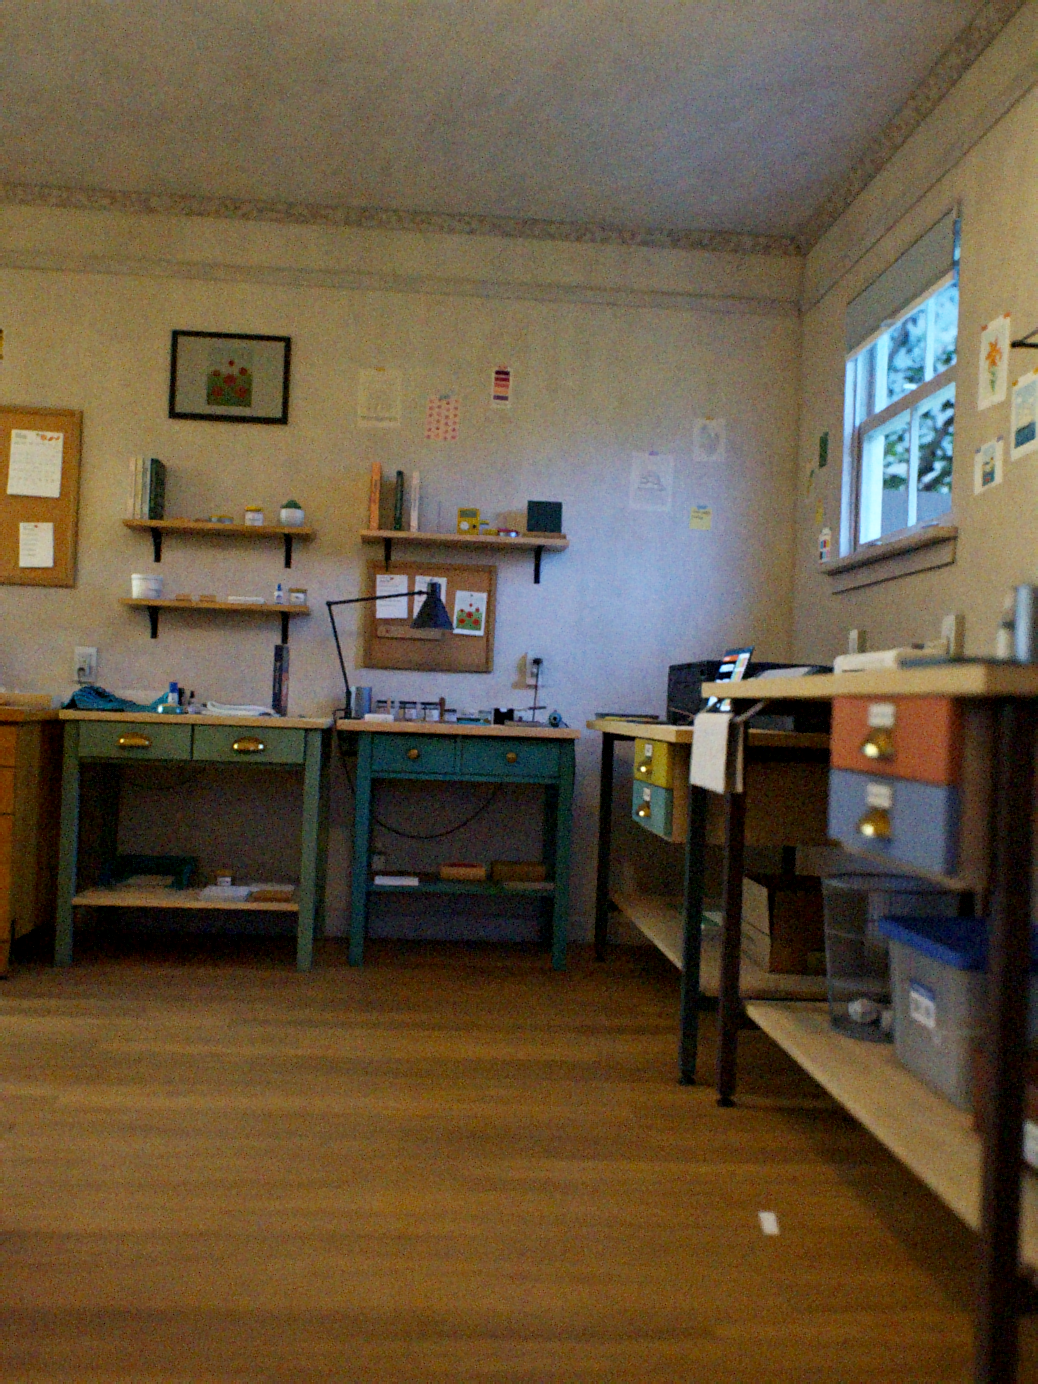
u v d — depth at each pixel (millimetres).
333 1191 2170
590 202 4361
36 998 3435
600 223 4546
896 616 3615
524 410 4569
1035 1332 1764
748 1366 1641
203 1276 1835
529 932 4538
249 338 4474
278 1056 2972
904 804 1626
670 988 3868
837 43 3272
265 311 4504
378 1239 1984
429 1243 1977
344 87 3610
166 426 4473
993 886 1482
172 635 4466
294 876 4488
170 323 4478
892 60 3345
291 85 3611
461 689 4540
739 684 2486
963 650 3159
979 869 1504
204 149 4058
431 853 4525
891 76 3428
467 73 3502
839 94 3538
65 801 3846
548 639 4565
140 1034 3115
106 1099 2611
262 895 3942
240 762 3893
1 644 4422
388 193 4352
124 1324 1687
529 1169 2309
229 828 4473
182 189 4387
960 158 3295
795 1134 2561
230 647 4481
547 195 4316
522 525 4563
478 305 4561
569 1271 1898
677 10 3147
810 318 4554
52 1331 1661
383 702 4424
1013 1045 1456
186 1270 1852
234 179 4285
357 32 3310
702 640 4607
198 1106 2589
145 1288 1791
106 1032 3123
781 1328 1747
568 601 4572
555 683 4565
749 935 3248
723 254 4630
